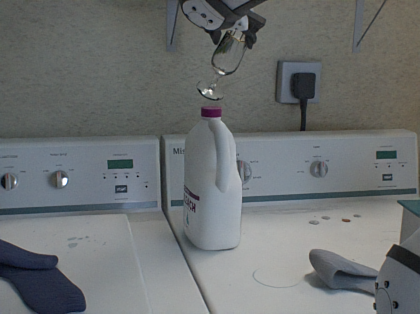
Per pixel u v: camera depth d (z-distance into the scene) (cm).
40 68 144.2
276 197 140.4
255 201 139.3
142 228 122.9
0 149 126.5
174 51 150.2
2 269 94.9
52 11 141.6
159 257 108.1
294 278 100.4
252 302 91.6
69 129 149.4
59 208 129.2
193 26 150.1
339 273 100.6
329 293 95.1
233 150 113.0
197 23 83.5
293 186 141.4
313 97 153.4
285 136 141.5
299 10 155.3
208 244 110.6
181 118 155.3
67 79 146.3
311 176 142.4
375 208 139.3
